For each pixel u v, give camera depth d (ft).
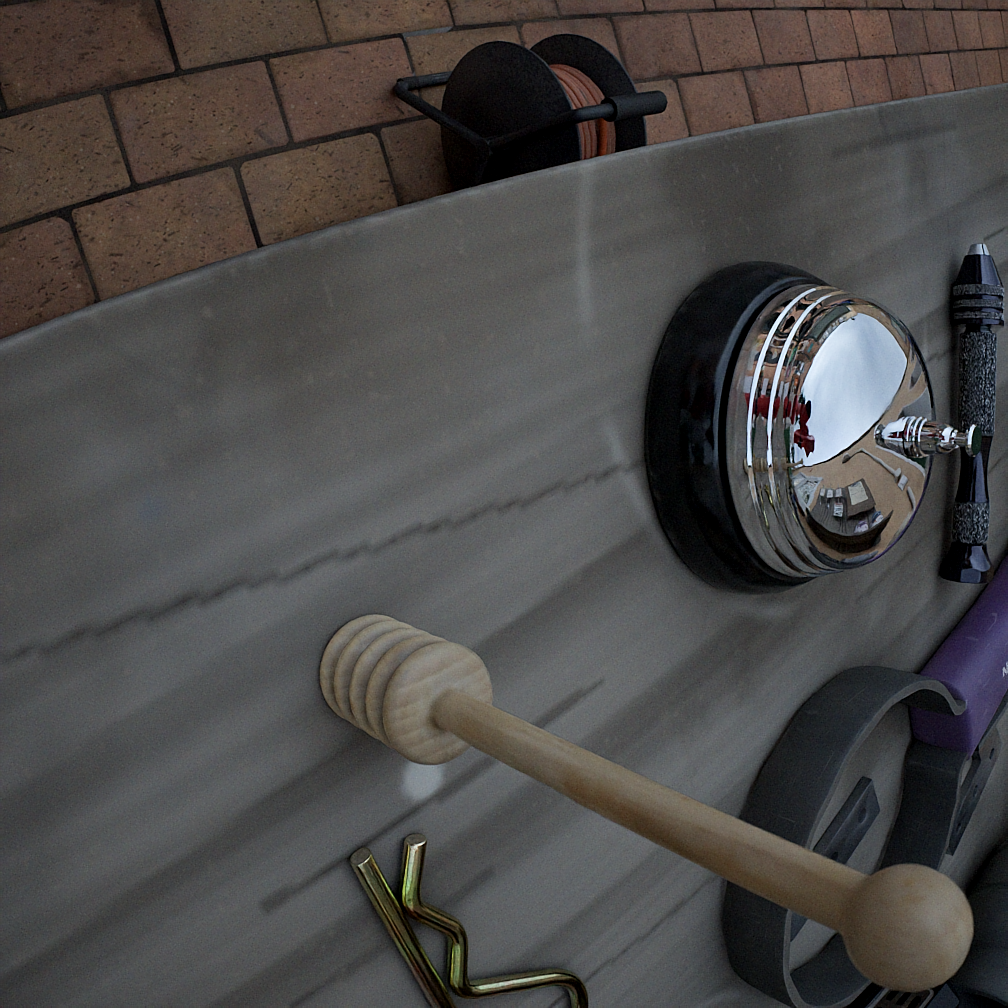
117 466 0.403
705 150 0.644
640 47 4.355
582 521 0.601
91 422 0.393
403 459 0.507
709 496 0.606
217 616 0.445
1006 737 1.246
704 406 0.593
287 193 3.263
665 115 4.525
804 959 0.906
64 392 0.383
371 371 0.487
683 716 0.697
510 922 0.603
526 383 0.557
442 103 3.374
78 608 0.397
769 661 0.767
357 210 3.462
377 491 0.498
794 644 0.791
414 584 0.521
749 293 0.612
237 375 0.438
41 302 2.734
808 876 0.258
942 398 0.946
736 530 0.618
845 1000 0.823
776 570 0.647
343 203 3.419
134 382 0.404
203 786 0.447
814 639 0.813
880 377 0.573
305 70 3.227
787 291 0.618
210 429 0.432
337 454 0.479
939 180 0.906
